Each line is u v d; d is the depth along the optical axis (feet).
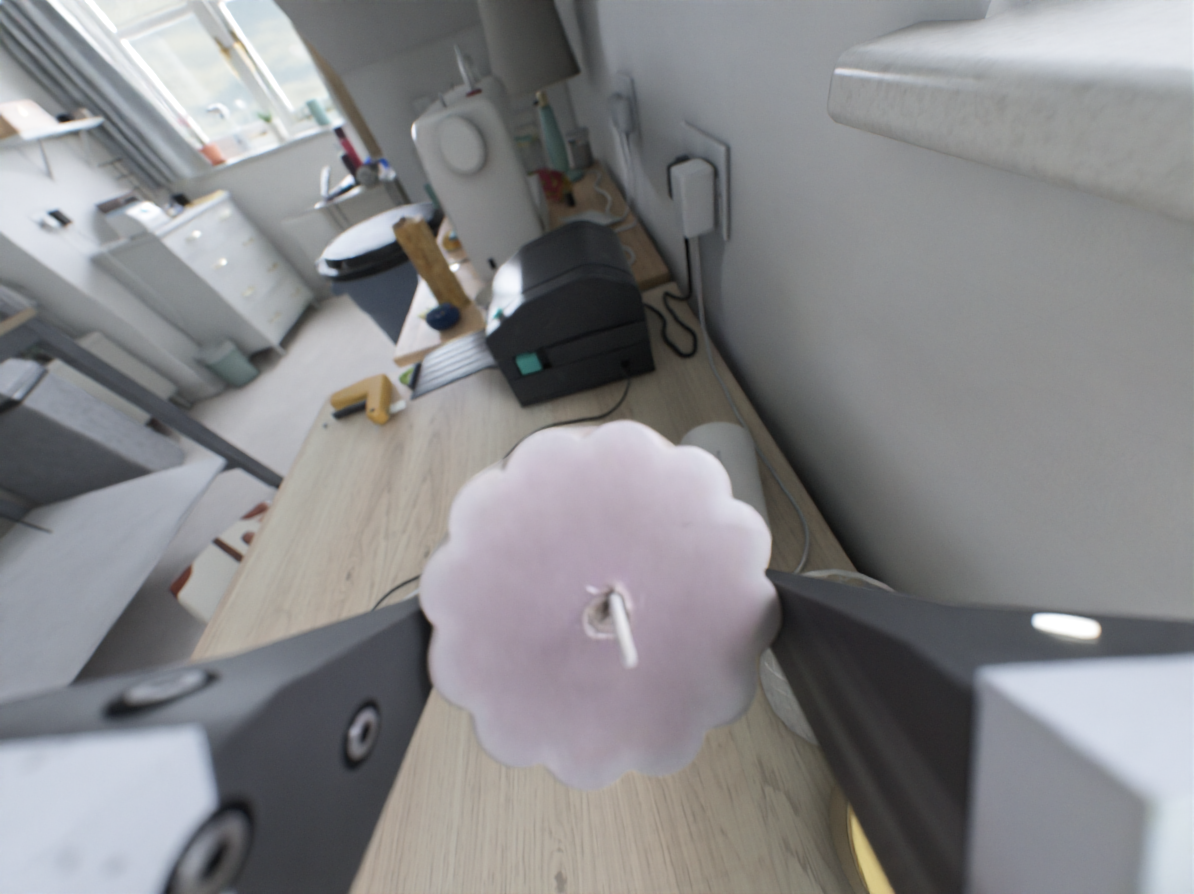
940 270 0.609
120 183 7.973
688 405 1.593
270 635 1.369
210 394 8.629
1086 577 0.529
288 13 4.614
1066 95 0.324
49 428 5.432
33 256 6.426
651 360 1.706
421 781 0.982
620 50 2.179
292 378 8.268
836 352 0.948
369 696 0.186
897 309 0.717
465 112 2.061
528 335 1.536
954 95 0.406
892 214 0.668
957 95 0.403
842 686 0.185
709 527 0.241
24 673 3.738
